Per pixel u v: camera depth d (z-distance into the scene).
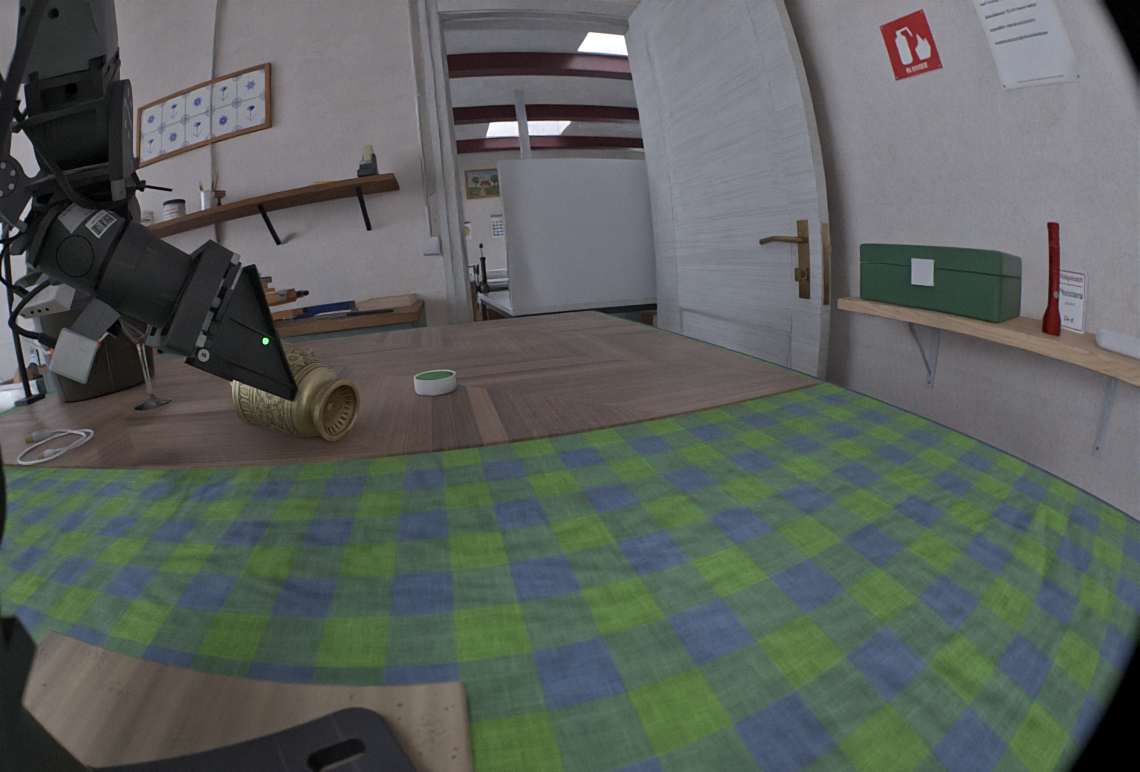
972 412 0.403
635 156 6.388
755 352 1.039
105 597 0.132
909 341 0.588
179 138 1.370
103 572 0.150
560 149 6.279
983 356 0.373
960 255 0.308
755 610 0.109
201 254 0.234
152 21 1.222
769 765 0.053
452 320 1.581
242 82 1.339
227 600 0.145
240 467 0.284
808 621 0.094
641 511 0.189
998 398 0.332
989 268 0.254
